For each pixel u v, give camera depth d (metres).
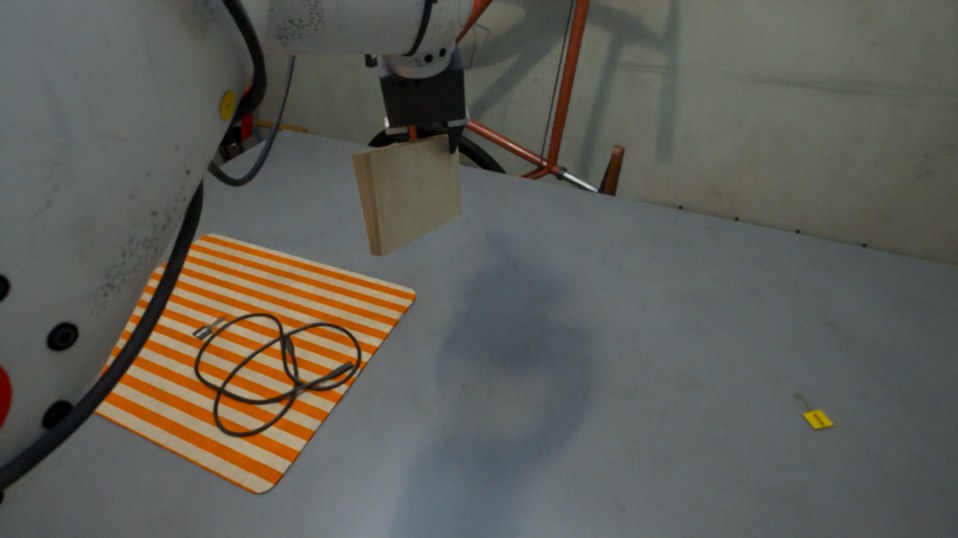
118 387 0.695
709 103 1.290
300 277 0.859
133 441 0.632
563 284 0.816
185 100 0.122
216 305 0.815
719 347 0.698
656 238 0.897
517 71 1.489
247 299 0.822
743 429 0.600
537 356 0.703
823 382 0.645
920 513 0.517
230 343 0.748
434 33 0.313
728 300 0.768
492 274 0.845
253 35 0.130
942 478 0.543
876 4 1.024
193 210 0.149
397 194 0.515
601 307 0.771
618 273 0.829
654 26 1.242
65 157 0.097
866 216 1.276
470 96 1.620
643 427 0.609
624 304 0.773
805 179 1.292
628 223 0.937
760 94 1.223
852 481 0.546
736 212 1.433
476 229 0.948
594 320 0.750
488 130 1.375
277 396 0.658
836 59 1.110
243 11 0.125
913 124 1.115
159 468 0.601
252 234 0.975
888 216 1.252
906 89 1.084
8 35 0.086
